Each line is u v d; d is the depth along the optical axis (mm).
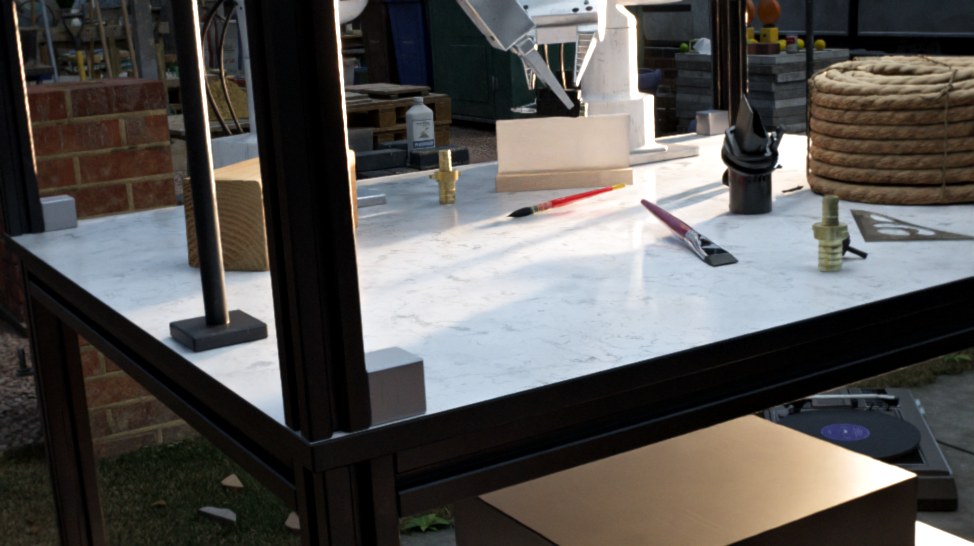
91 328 1225
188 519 2584
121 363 1137
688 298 1013
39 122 2763
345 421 748
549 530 1289
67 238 1432
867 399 2839
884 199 1351
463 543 1430
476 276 1131
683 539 1250
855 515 1325
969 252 1115
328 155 710
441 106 7056
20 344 4063
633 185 1570
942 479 2423
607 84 1760
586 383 836
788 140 1898
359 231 1373
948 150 1322
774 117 7249
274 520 2559
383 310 1030
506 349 902
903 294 992
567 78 8358
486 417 797
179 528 2546
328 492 757
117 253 1329
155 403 3009
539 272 1133
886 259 1107
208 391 890
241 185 1185
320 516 769
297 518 2532
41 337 1479
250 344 952
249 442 887
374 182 1714
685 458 1459
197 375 906
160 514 2628
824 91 1418
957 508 2432
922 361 1032
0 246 4275
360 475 780
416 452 786
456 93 9298
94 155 2837
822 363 984
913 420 2702
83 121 2812
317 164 717
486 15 1252
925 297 1005
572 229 1318
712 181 1567
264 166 724
